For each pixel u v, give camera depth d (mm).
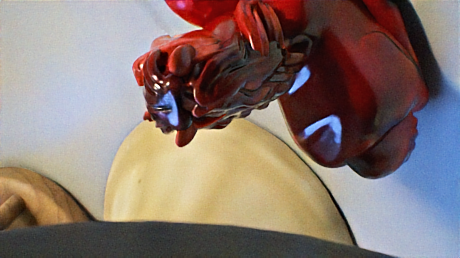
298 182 321
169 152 332
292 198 321
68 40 348
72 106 358
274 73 261
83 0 339
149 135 339
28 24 353
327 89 275
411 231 318
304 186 322
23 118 370
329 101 276
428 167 307
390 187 315
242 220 319
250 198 321
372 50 278
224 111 253
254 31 260
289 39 271
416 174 309
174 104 248
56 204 368
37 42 354
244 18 261
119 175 348
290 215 321
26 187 370
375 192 318
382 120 277
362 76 275
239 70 252
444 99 296
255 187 321
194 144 329
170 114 249
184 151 330
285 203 321
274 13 267
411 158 308
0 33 360
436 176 307
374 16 286
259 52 258
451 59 291
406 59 283
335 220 324
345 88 274
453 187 306
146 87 251
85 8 340
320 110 277
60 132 365
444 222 311
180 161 329
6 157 382
